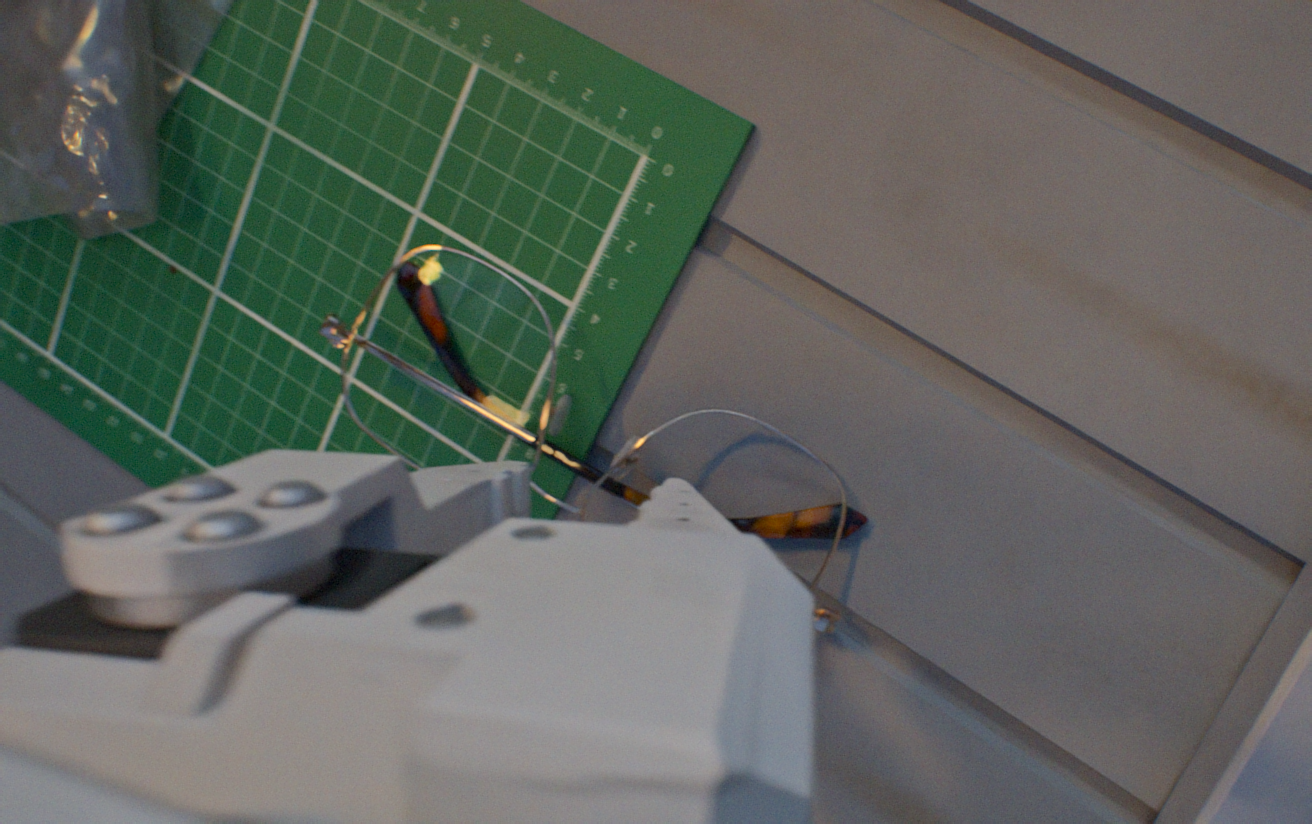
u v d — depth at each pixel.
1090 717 0.187
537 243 0.204
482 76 0.201
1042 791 0.192
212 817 0.052
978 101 0.173
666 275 0.195
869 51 0.178
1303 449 0.166
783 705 0.058
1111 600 0.181
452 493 0.121
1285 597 0.173
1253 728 0.162
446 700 0.050
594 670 0.054
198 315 0.237
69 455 0.264
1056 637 0.186
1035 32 0.168
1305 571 0.166
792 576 0.082
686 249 0.193
